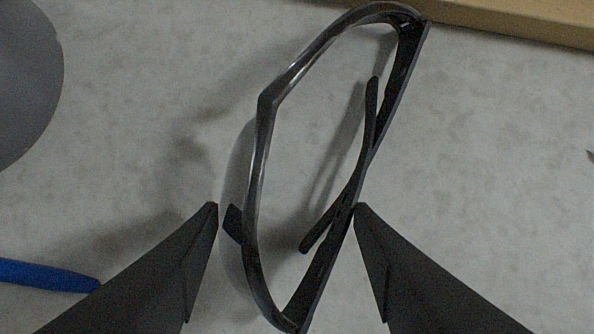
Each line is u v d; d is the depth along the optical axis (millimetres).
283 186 188
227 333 176
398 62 188
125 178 192
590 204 180
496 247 178
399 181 186
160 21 207
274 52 201
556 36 188
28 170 194
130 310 88
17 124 181
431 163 187
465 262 178
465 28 199
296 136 192
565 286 174
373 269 130
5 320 181
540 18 179
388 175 186
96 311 87
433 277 104
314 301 154
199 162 192
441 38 198
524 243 178
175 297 107
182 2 208
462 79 194
